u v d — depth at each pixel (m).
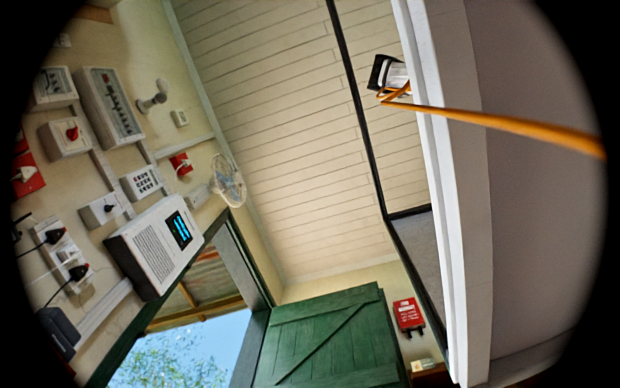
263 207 2.395
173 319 2.808
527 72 0.307
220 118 2.121
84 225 0.856
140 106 1.296
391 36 1.837
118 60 1.220
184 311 2.892
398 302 1.929
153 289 0.972
